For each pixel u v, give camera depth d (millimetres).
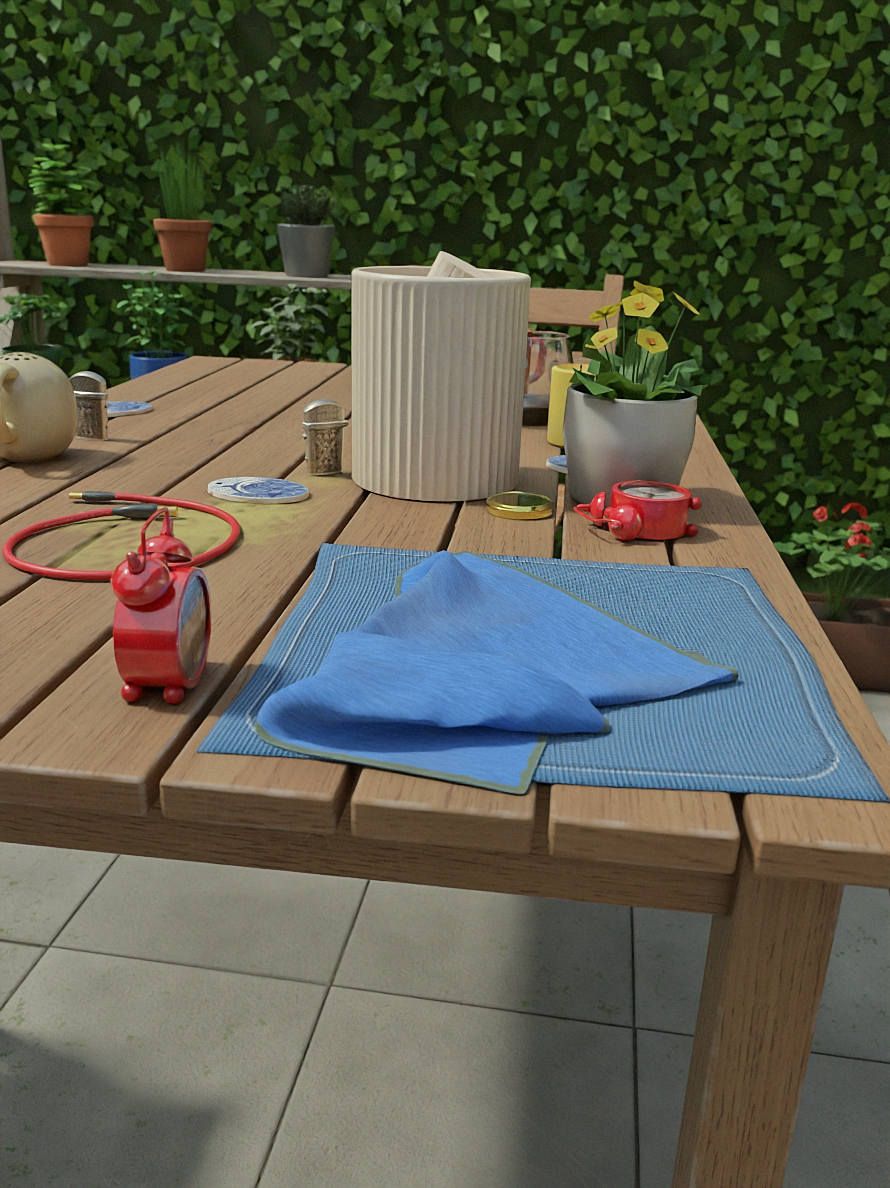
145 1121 1150
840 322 2591
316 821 433
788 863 413
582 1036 1290
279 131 2632
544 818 487
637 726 492
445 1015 1315
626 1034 1296
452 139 2554
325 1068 1228
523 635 590
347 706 453
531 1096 1200
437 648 563
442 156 2567
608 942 1457
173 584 488
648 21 2442
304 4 2521
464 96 2559
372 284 812
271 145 2670
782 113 2421
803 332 2631
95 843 524
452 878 505
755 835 416
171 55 2631
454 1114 1173
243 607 622
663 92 2430
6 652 550
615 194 2541
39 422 905
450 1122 1162
